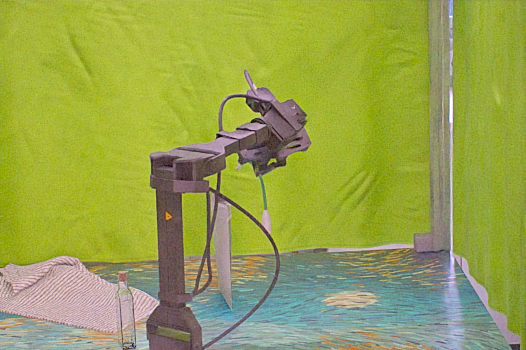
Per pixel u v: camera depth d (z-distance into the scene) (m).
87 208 3.351
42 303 3.097
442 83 3.271
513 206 2.778
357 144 3.342
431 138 3.319
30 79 3.260
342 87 3.312
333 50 3.293
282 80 3.300
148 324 2.493
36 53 3.251
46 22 3.239
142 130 3.305
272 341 2.844
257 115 3.313
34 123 3.285
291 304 3.047
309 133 3.346
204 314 3.008
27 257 3.348
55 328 2.960
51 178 3.327
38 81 3.267
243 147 2.539
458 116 3.245
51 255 3.368
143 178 3.331
